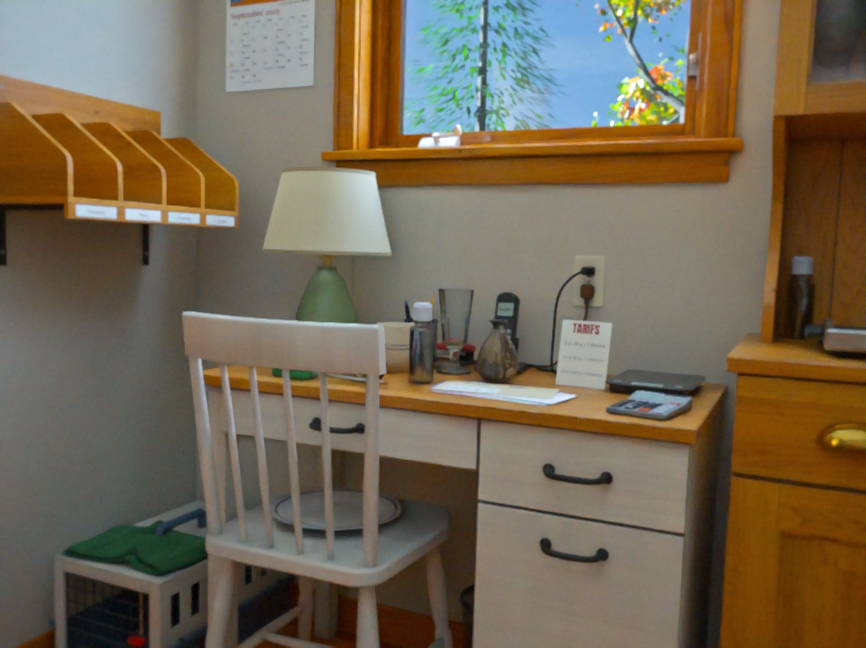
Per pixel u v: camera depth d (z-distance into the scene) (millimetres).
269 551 1479
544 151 1769
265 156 2140
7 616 1789
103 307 1977
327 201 1751
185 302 2236
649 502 1270
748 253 1648
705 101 1648
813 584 1219
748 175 1638
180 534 1930
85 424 1950
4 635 1785
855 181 1529
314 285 1851
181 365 2238
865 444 1151
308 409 1534
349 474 2099
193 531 2022
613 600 1306
